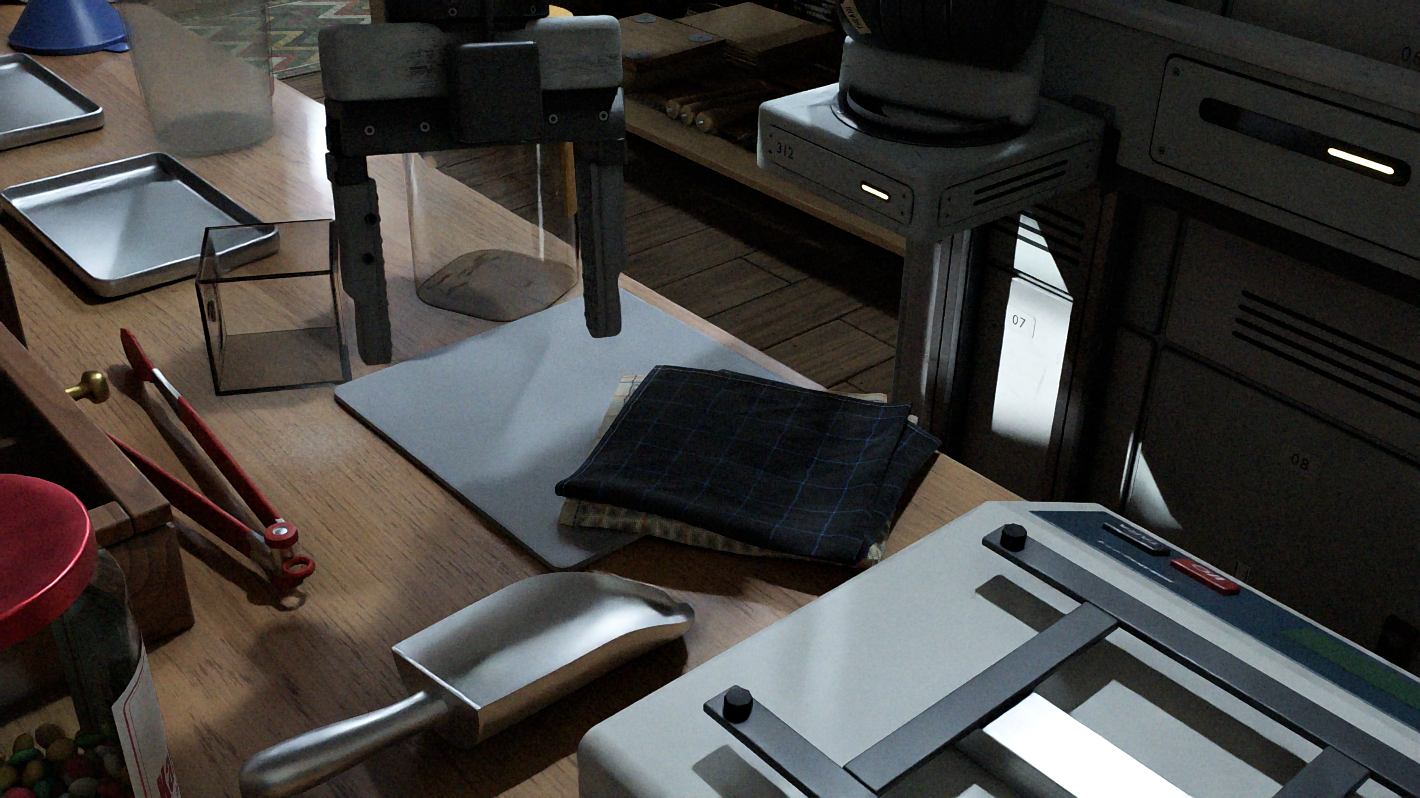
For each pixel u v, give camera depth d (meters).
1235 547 1.116
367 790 0.600
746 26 3.630
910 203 0.930
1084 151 1.003
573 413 0.846
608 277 0.603
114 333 0.926
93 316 0.945
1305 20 0.937
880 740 0.489
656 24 3.569
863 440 0.803
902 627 0.569
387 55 0.536
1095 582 0.564
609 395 0.864
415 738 0.626
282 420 0.842
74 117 1.208
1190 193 0.980
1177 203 0.990
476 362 0.895
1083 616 0.546
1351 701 0.541
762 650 0.556
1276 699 0.510
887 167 0.938
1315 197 0.900
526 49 0.534
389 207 1.103
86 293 0.973
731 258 3.056
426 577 0.720
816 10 3.997
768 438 0.802
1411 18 0.883
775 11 3.745
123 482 0.661
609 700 0.648
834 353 2.716
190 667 0.661
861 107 0.986
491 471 0.793
